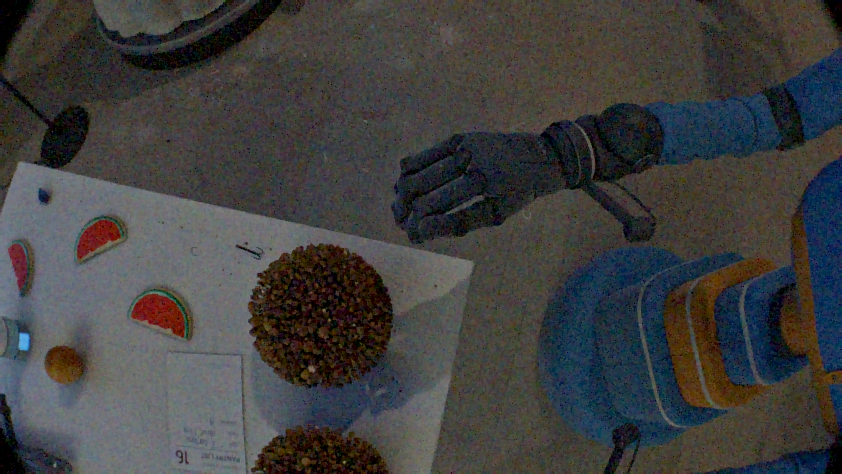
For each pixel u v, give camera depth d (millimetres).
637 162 412
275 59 1485
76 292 529
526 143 401
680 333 788
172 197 573
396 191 421
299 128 1417
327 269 437
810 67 404
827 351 395
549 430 1213
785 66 1655
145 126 1402
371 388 524
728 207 1423
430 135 1428
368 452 418
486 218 375
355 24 1536
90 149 1373
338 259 452
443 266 565
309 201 1355
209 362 519
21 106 1419
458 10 1573
